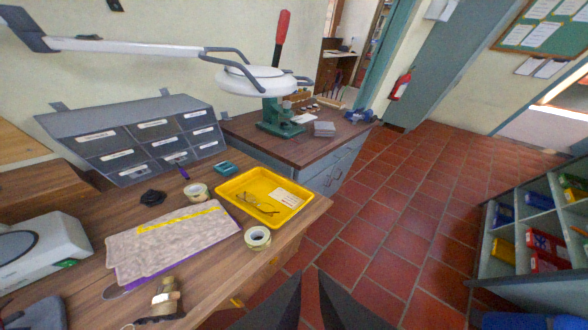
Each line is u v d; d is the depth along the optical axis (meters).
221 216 0.410
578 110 4.288
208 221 0.404
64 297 0.303
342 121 0.824
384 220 1.366
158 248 0.352
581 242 0.761
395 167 1.908
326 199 0.524
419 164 1.993
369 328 0.054
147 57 0.463
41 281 0.317
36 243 0.312
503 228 1.152
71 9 0.345
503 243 1.169
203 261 0.366
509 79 2.263
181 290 0.325
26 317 0.270
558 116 3.930
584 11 1.715
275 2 0.596
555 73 2.025
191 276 0.343
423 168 1.941
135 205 0.451
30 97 0.376
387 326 0.054
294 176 0.648
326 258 1.107
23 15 0.243
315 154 0.601
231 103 0.722
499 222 1.316
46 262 0.305
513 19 1.970
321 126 0.683
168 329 0.285
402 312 0.930
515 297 0.898
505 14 1.478
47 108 0.401
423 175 1.846
